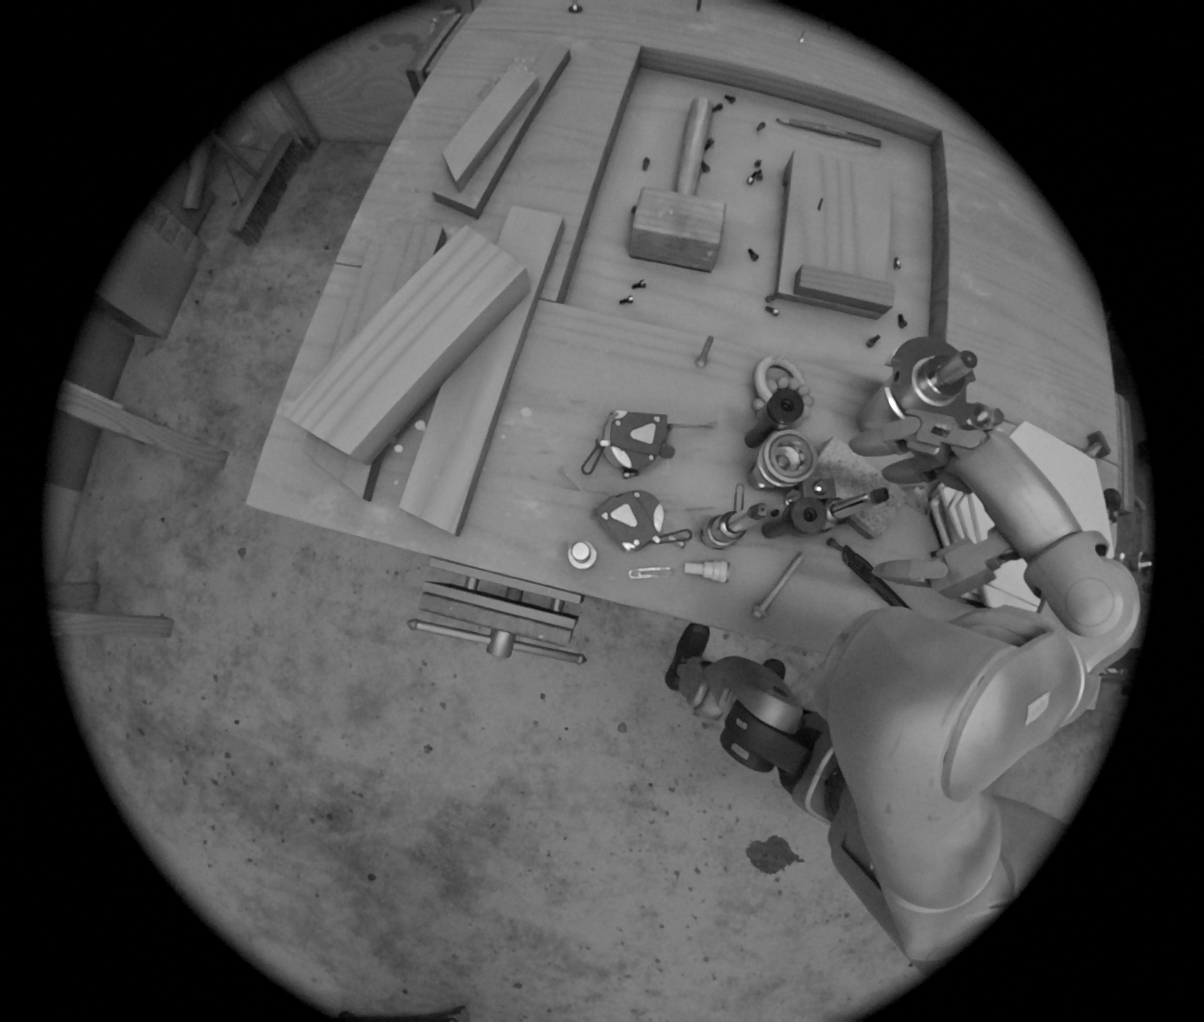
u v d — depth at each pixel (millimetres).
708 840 1275
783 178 662
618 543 540
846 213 614
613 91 634
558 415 566
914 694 161
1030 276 593
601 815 1287
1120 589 208
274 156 1470
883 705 167
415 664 1346
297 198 1567
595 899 1254
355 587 1376
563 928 1243
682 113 680
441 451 538
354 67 1248
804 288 594
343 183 1571
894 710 163
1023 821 289
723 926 1240
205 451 1355
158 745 1311
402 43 1154
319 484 556
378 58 1213
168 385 1472
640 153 668
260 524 1404
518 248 572
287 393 573
